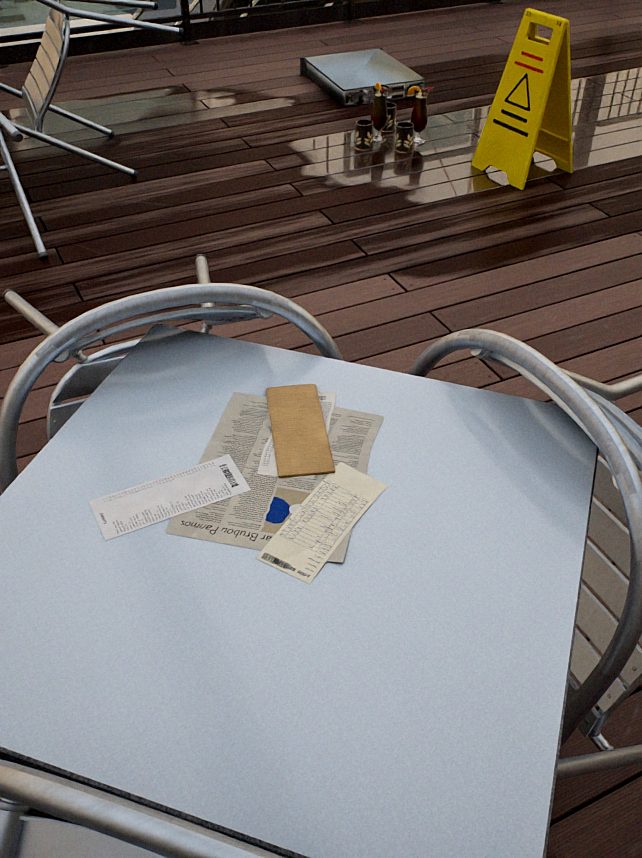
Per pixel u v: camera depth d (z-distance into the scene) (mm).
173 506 1017
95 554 959
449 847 712
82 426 1132
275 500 1026
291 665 848
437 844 714
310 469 1062
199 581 930
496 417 1152
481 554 962
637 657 1279
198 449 1098
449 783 755
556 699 820
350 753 776
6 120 2445
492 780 757
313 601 910
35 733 790
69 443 1106
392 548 968
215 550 965
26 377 1127
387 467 1073
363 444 1106
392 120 3859
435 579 934
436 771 763
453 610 901
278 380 1214
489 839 717
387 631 880
